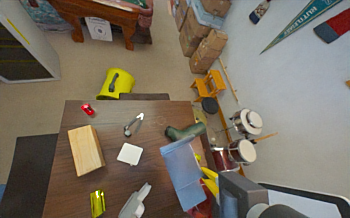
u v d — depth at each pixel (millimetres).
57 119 1270
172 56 2345
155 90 1865
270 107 1339
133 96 926
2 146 1049
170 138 709
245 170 1675
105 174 532
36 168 579
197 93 2156
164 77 2043
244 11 1588
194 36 2081
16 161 564
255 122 1241
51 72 1297
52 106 1303
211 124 1968
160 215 539
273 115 1314
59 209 442
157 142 672
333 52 910
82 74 1568
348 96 855
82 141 481
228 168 1277
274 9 1263
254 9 1441
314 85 1011
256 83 1477
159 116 744
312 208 221
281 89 1234
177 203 581
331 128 934
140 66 1962
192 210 582
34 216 508
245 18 1578
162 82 1981
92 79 1587
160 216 537
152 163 618
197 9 1864
